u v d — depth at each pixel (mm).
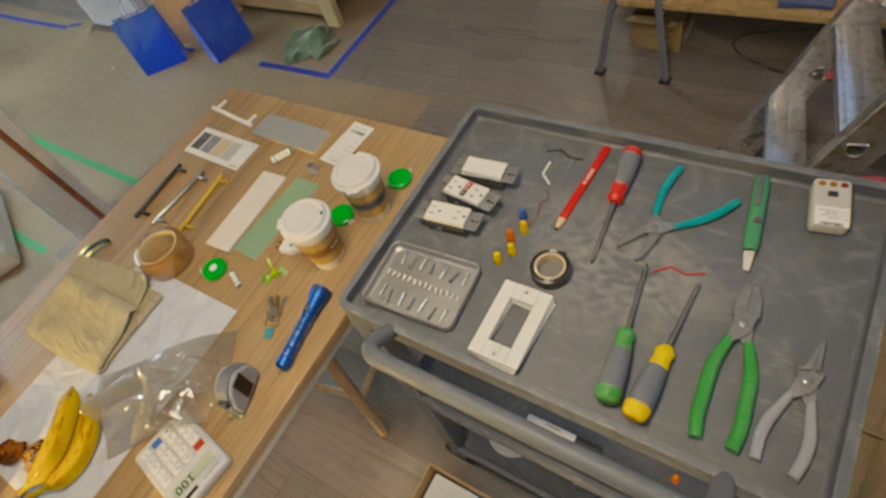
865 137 1121
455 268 824
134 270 1146
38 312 1104
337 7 2835
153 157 2660
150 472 859
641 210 804
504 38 2503
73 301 1099
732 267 721
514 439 1011
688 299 705
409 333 760
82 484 894
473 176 890
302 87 2679
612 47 2289
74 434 910
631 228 791
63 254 2420
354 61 2695
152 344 1022
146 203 1248
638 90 2116
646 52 2222
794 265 702
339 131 1234
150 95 2991
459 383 1098
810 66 1445
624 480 557
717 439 613
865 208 721
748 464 592
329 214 938
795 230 728
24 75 3514
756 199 743
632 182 836
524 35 2479
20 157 2057
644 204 809
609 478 565
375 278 844
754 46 2095
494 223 857
